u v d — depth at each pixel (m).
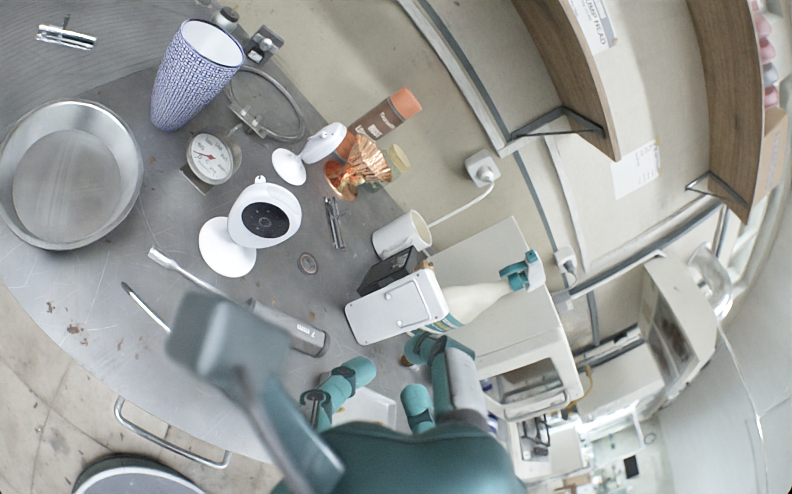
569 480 4.829
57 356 0.356
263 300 0.280
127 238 0.171
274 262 0.318
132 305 0.156
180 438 0.604
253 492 0.682
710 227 0.745
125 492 0.243
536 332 0.409
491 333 0.464
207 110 0.310
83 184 0.132
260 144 0.386
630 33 0.410
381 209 0.662
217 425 0.169
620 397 1.180
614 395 1.217
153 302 0.174
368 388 0.347
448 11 0.465
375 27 0.497
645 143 0.592
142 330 0.155
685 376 0.584
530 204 0.764
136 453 0.438
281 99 0.493
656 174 0.645
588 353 1.387
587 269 0.900
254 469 0.752
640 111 0.537
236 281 0.260
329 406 0.133
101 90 0.163
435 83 0.574
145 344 0.152
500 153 0.655
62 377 0.343
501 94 0.576
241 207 0.208
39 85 0.082
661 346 0.827
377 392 0.357
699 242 0.804
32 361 0.257
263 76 0.462
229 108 0.352
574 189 0.719
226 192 0.295
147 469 0.339
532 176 0.706
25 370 0.217
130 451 0.425
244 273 0.267
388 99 0.528
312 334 0.275
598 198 0.730
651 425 4.557
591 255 0.879
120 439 0.420
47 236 0.094
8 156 0.052
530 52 0.503
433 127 0.643
